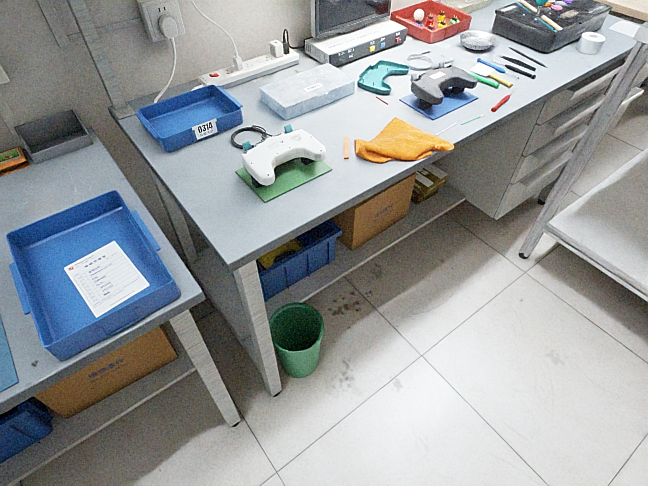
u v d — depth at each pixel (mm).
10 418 957
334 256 1465
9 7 819
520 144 1386
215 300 1370
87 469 1199
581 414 1300
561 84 1110
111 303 686
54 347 593
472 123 988
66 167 927
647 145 2229
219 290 1396
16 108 931
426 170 1638
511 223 1847
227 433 1263
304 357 1240
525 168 1463
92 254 755
